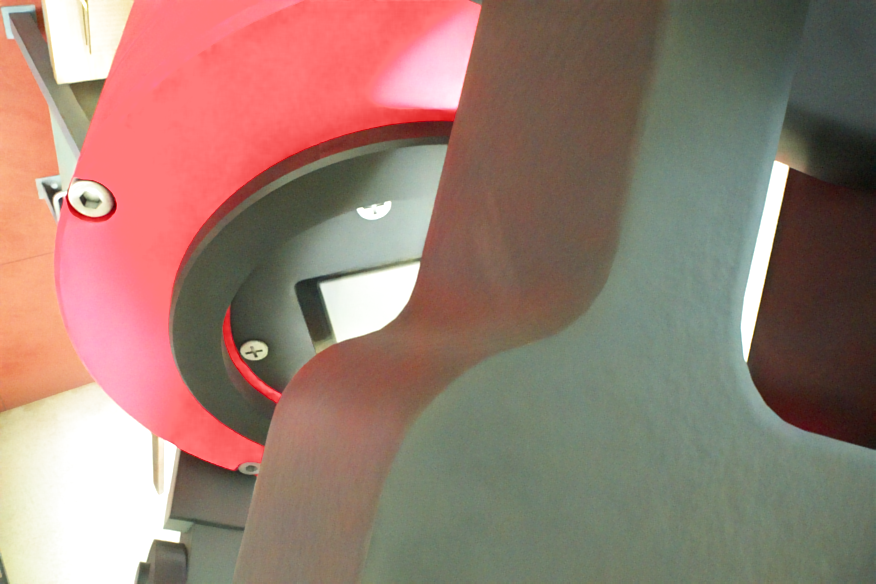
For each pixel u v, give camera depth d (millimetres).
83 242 63
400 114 54
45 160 1441
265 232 59
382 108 53
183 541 101
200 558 93
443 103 53
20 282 1693
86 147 57
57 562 1852
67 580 1828
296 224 58
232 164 57
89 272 66
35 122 1357
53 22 975
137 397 82
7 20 1168
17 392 2059
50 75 1068
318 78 51
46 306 1813
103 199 59
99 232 62
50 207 1460
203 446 92
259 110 53
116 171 57
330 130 55
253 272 68
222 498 98
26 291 1729
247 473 98
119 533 1932
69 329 72
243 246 60
